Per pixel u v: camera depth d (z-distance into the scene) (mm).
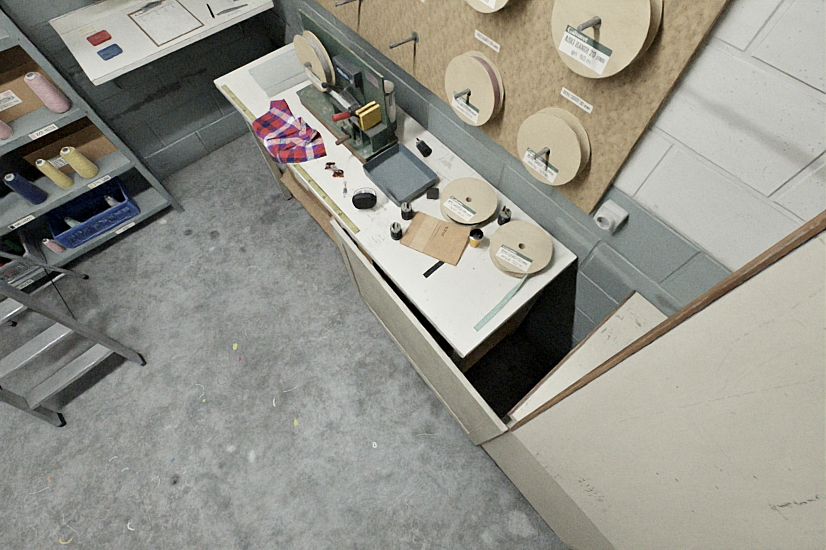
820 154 670
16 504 1773
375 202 1392
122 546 1695
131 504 1766
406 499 1761
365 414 1927
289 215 2473
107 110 2140
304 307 2188
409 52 1364
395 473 1808
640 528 783
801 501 474
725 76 710
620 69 767
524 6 913
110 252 2368
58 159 1967
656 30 719
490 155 1393
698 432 543
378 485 1787
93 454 1862
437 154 1556
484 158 1432
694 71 744
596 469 799
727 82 713
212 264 2321
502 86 1105
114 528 1726
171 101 2323
